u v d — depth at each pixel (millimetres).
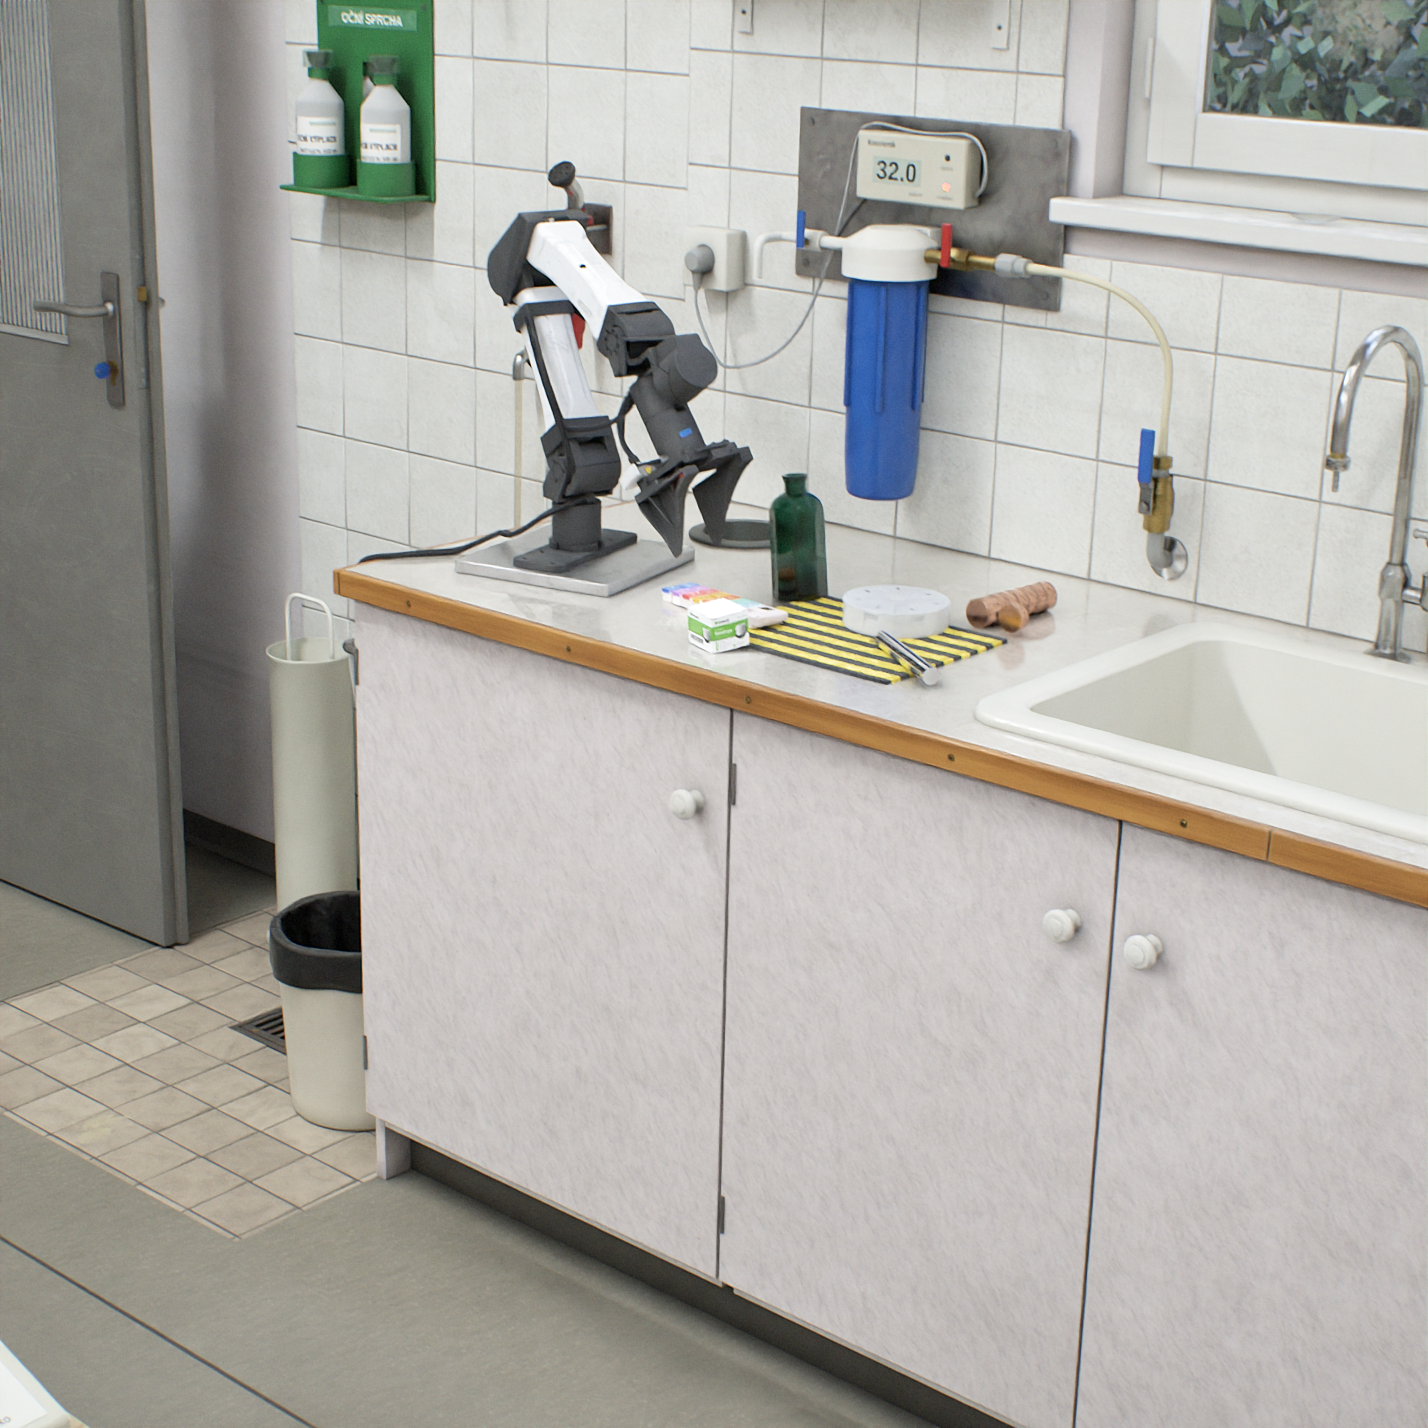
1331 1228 2367
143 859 4069
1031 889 2515
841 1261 2809
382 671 3113
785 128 3292
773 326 3380
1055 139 3017
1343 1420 2406
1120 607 3013
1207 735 2894
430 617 2997
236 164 4059
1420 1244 2306
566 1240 3222
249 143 4027
